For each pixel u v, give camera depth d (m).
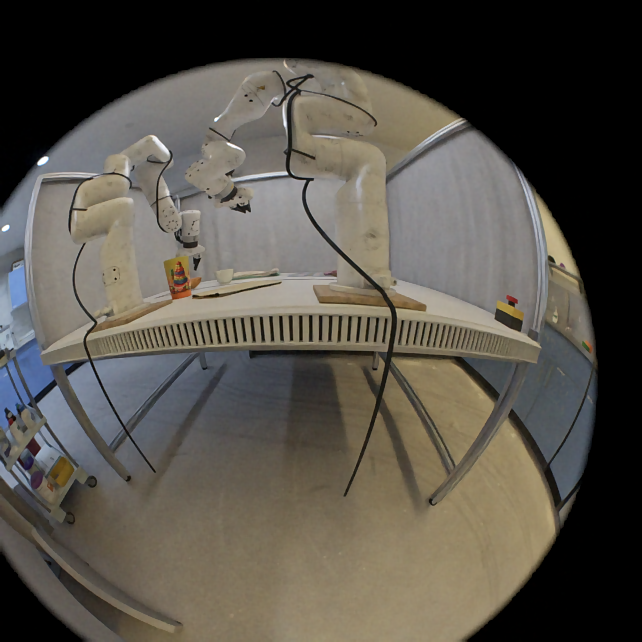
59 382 0.473
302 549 0.573
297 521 0.679
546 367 0.403
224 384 1.594
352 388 1.426
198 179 0.289
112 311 0.344
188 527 0.650
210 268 1.392
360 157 0.157
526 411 0.616
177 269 0.482
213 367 1.864
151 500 0.741
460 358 1.617
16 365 0.317
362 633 0.214
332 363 1.769
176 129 0.607
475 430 0.874
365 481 0.797
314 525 0.656
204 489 0.821
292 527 0.658
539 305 0.139
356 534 0.592
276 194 1.037
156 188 0.368
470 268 0.433
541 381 0.462
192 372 1.813
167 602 0.333
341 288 0.294
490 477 0.568
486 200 0.172
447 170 0.251
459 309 0.310
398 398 1.274
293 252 1.279
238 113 0.130
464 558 0.310
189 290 0.543
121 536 0.541
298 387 1.489
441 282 0.650
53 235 0.287
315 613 0.336
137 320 0.329
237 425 1.190
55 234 0.296
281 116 0.676
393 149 0.892
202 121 0.601
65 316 0.503
